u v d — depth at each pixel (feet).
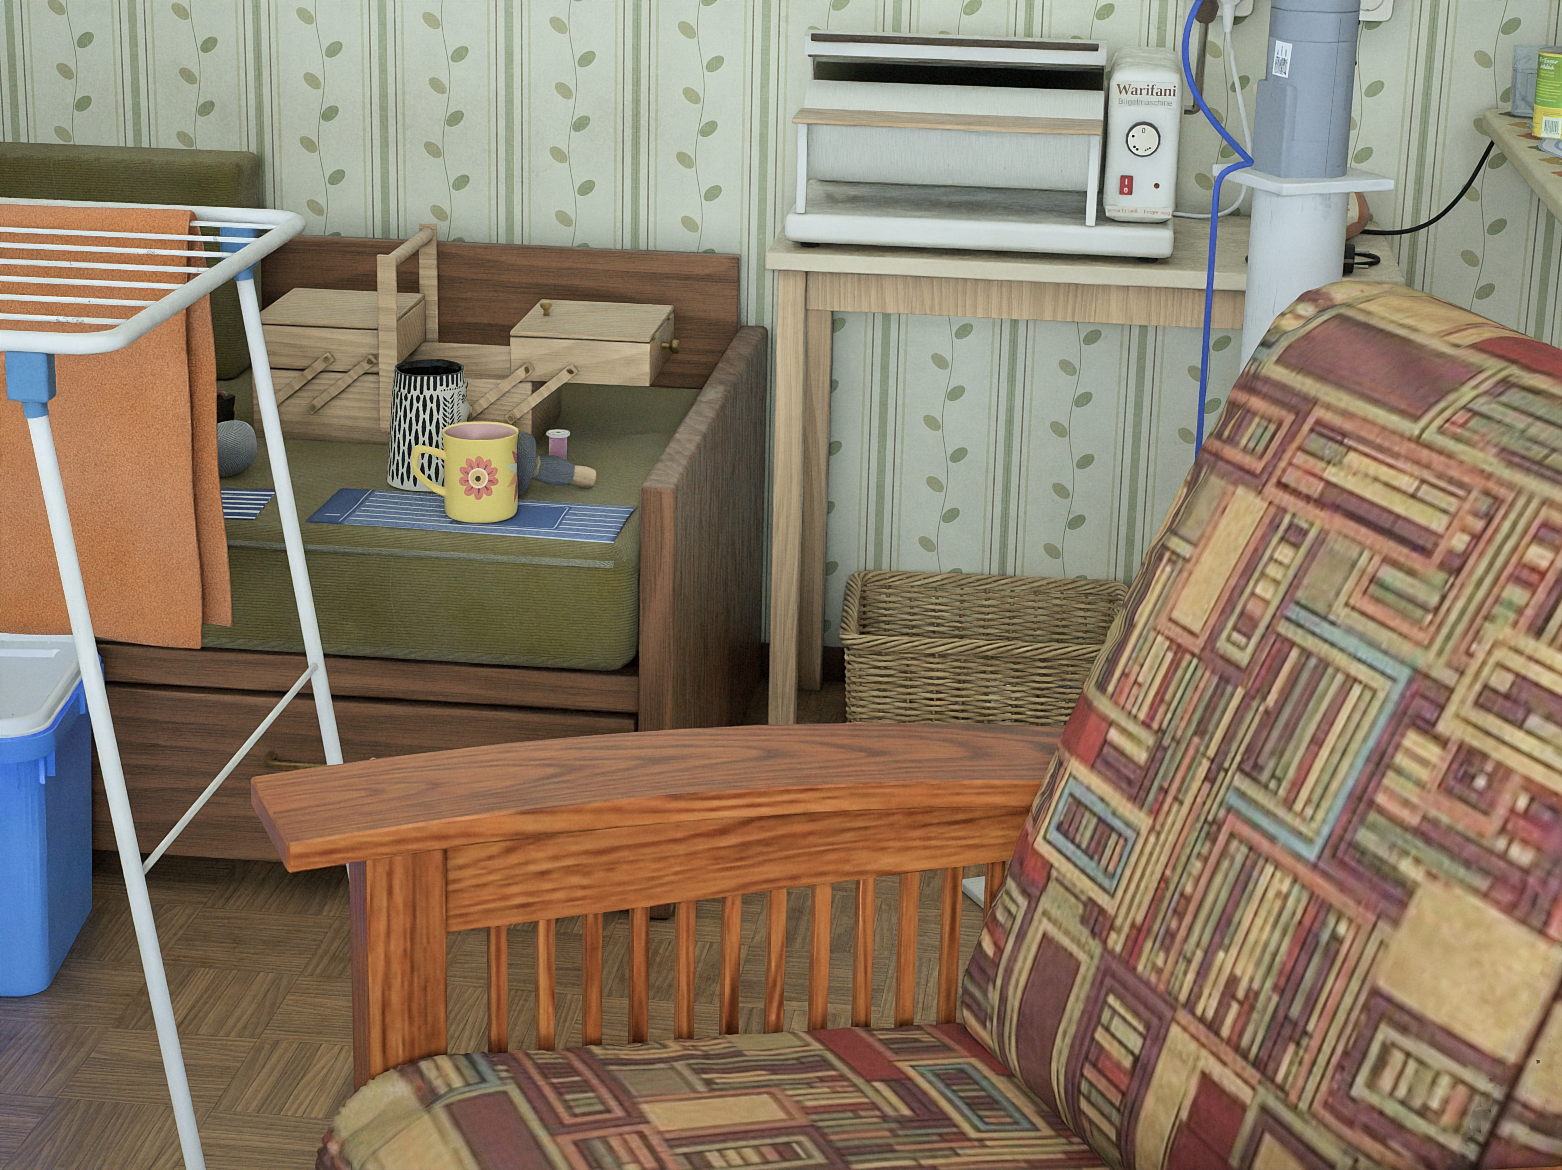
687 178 13.048
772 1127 6.327
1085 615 13.124
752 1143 6.242
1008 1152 6.336
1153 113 11.508
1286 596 6.159
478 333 13.238
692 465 10.878
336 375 11.930
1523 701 5.437
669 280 13.062
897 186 12.428
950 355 13.148
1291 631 6.097
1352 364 6.377
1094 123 11.498
